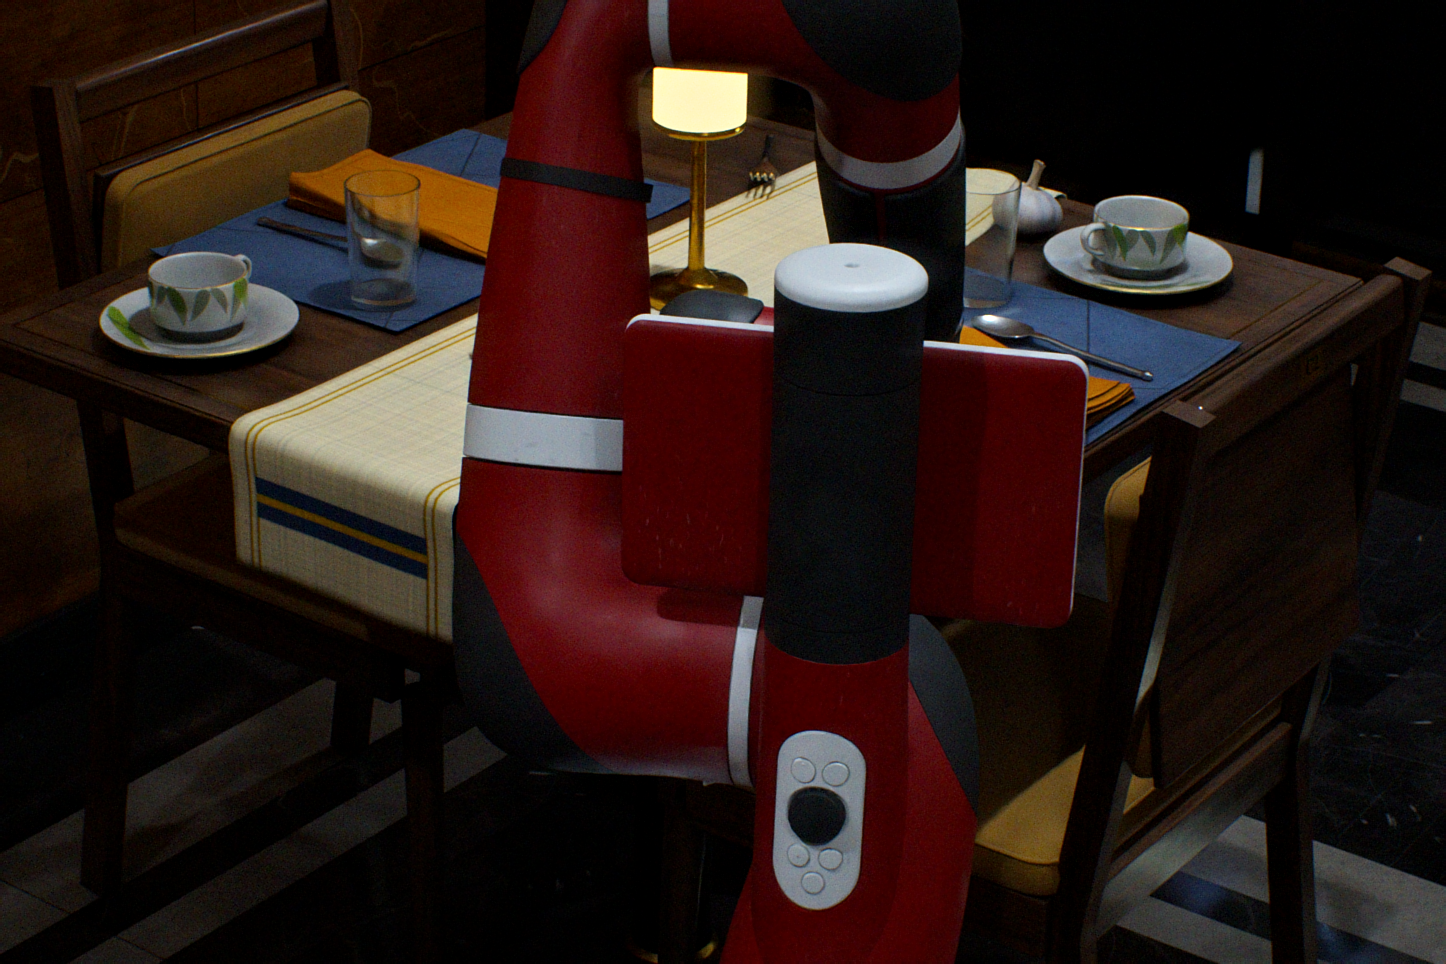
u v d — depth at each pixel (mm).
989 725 3008
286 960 3522
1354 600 3030
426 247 3244
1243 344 3088
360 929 3580
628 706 2031
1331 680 4123
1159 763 2779
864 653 1933
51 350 3011
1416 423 4813
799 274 1864
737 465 1955
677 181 3426
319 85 3586
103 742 3528
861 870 1980
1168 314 3147
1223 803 3040
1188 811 2983
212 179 3376
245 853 3708
